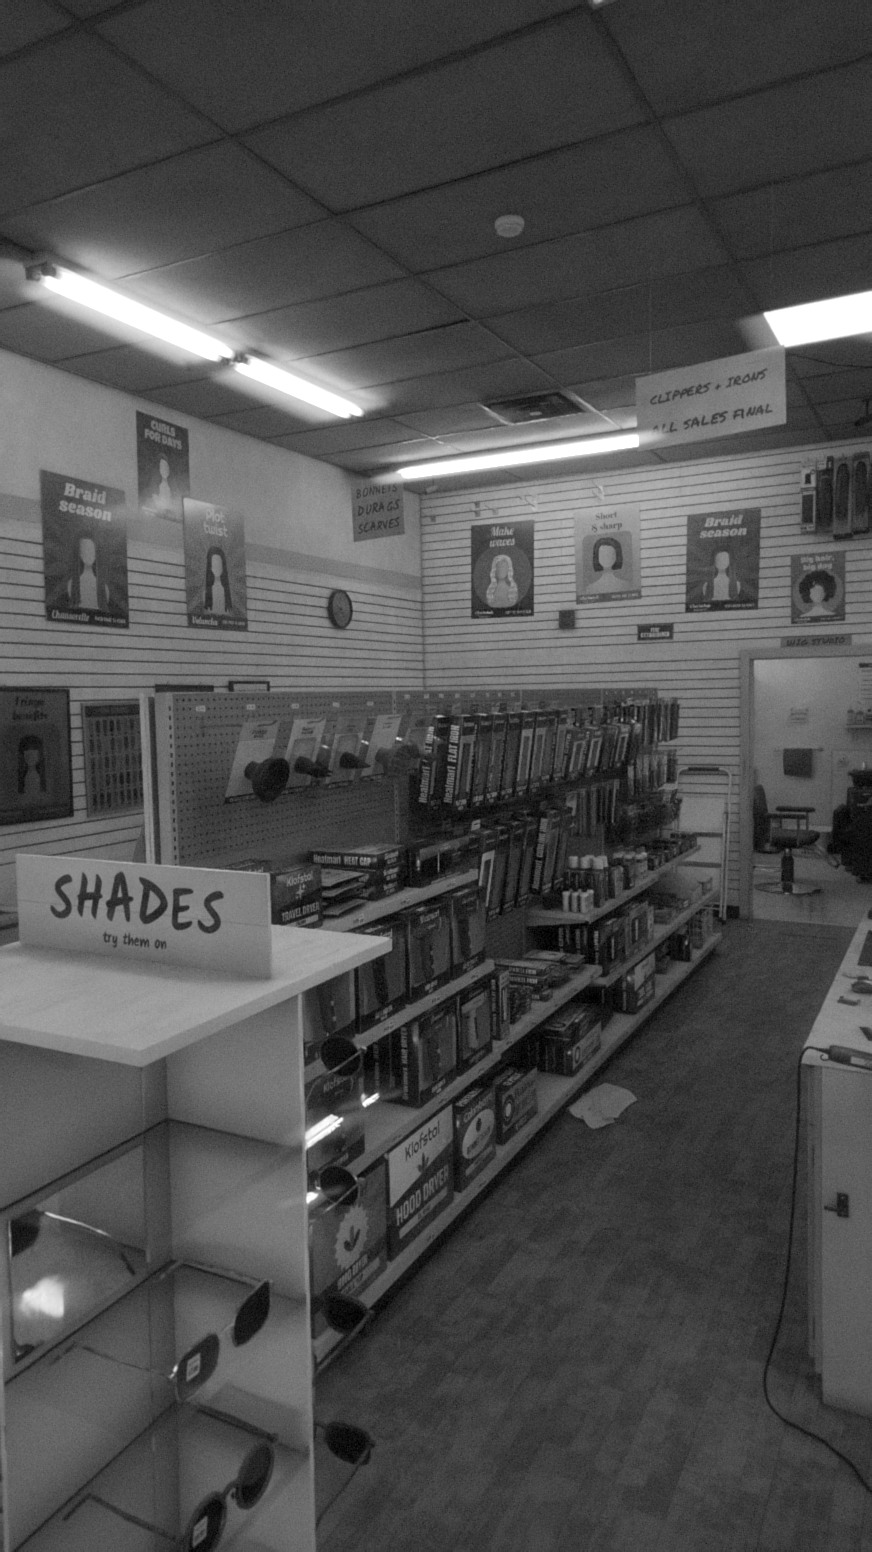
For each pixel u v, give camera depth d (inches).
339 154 132.44
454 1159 133.33
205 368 216.04
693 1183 146.99
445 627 355.06
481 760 155.73
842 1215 99.81
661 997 218.09
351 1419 101.04
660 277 174.80
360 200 145.35
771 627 303.90
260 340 199.61
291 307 183.40
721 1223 136.05
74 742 220.64
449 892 137.66
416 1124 122.16
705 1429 98.97
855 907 327.54
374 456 298.17
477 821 154.90
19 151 131.01
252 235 155.34
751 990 239.59
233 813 116.10
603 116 126.04
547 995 165.75
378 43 111.39
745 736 308.82
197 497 253.55
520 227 151.21
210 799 112.52
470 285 175.60
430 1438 98.31
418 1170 122.85
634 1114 170.89
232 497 265.52
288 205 146.32
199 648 255.04
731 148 134.60
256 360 207.40
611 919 195.23
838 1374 101.42
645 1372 107.06
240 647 269.38
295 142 129.88
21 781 207.72
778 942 284.20
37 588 210.73
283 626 286.13
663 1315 116.54
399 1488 92.40
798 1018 218.95
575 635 332.62
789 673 436.78
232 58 113.47
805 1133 162.86
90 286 167.57
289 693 125.28
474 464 296.22
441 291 178.02
